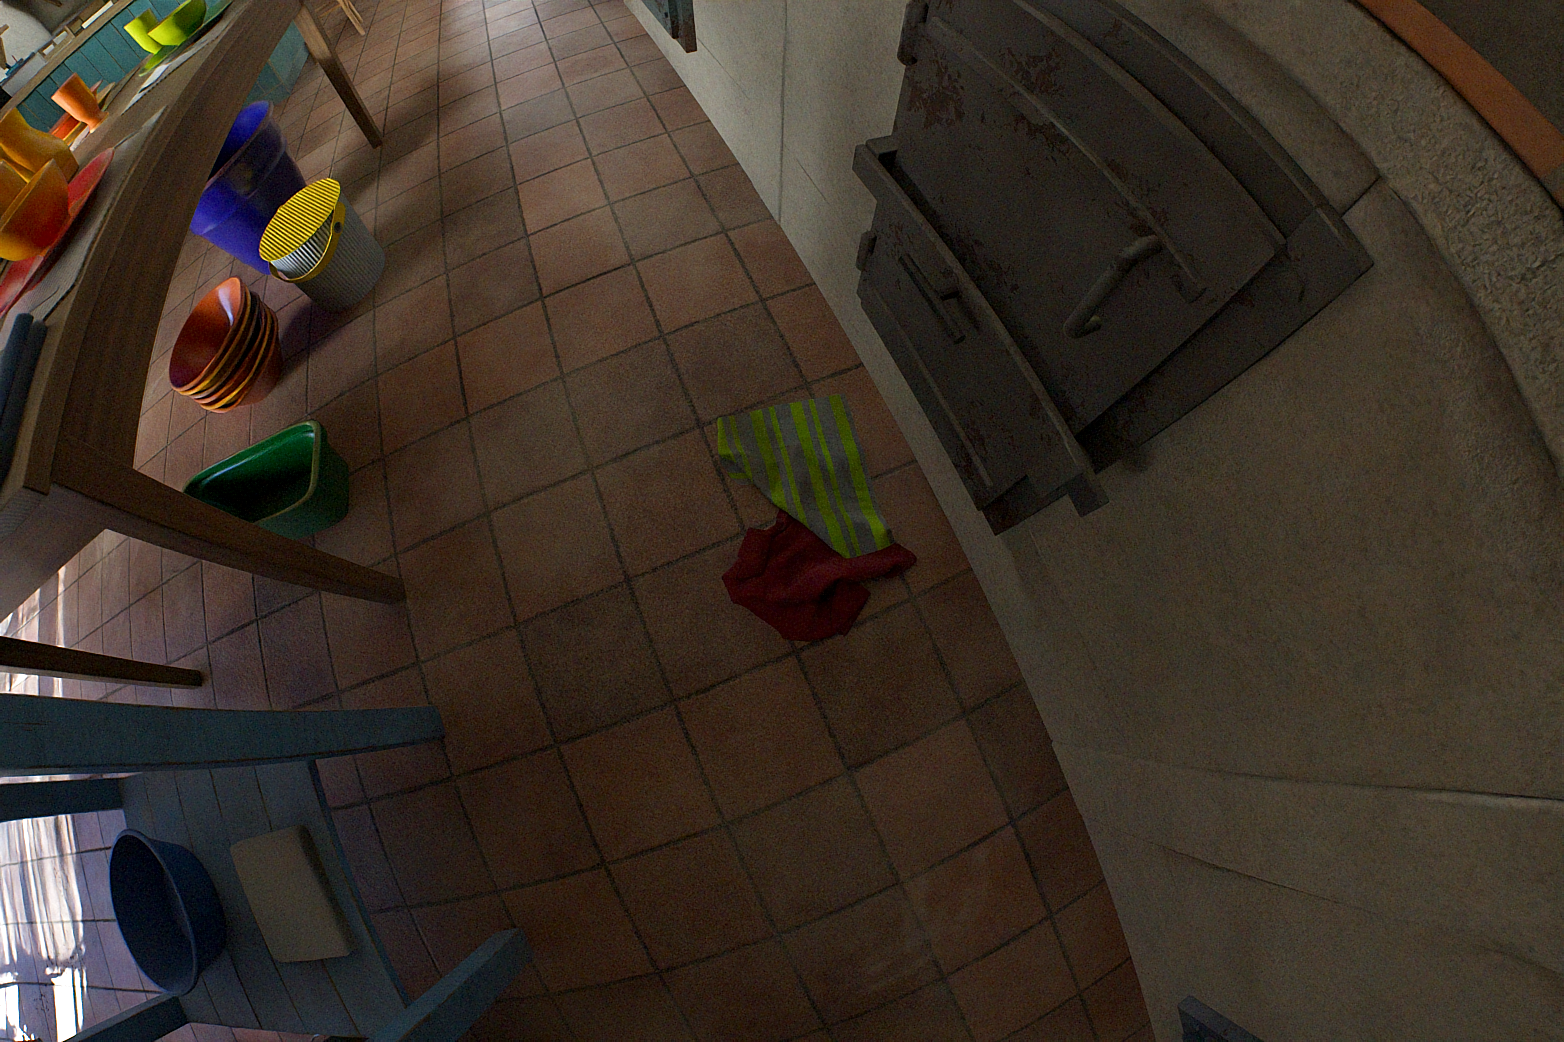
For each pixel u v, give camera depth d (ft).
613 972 2.220
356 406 3.386
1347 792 0.786
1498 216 0.262
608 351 3.479
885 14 1.615
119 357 1.119
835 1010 2.139
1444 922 0.395
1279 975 0.938
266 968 1.289
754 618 2.912
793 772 2.634
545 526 3.087
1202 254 0.855
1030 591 2.419
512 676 2.794
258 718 1.397
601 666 2.823
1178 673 1.520
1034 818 2.496
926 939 2.282
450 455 3.245
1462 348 0.424
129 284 1.175
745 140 3.714
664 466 3.207
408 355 3.517
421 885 2.335
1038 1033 1.974
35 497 0.641
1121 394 1.262
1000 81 1.122
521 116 4.466
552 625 2.895
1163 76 0.769
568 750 2.664
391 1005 1.336
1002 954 2.214
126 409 1.142
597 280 3.686
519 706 2.739
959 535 3.001
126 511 1.057
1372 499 0.709
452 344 3.535
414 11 5.978
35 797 0.930
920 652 2.838
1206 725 1.408
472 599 2.938
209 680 2.662
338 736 1.809
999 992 2.119
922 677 2.792
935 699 2.750
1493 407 0.385
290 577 2.019
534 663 2.822
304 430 2.826
